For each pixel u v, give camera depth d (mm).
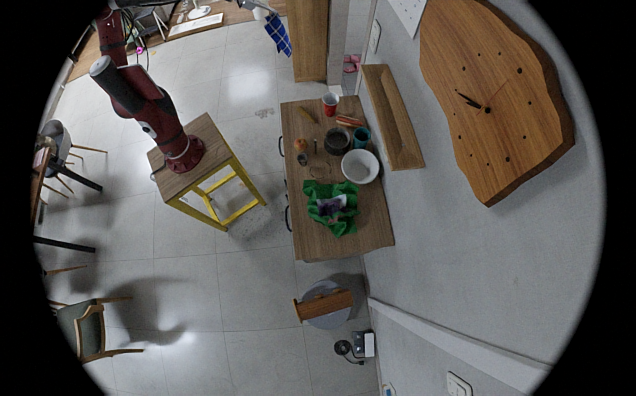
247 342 1527
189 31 2484
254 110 2096
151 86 613
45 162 1162
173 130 841
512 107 252
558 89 187
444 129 496
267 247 1736
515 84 236
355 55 2323
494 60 259
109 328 1493
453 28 323
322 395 1411
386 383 1252
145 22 2419
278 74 2232
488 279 392
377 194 1014
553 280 239
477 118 331
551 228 244
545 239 256
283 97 2138
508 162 280
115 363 1401
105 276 1628
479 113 323
